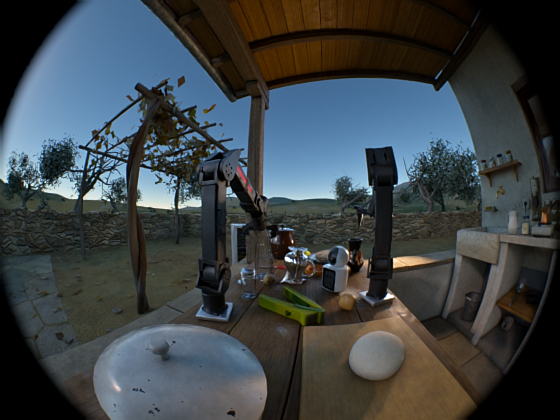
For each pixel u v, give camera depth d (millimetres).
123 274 1833
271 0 564
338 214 5687
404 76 1226
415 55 883
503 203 489
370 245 4791
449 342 471
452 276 844
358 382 125
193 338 134
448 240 3708
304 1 572
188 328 155
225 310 372
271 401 122
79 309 605
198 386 70
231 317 359
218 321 333
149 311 1177
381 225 400
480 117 607
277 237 949
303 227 5770
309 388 133
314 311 342
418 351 137
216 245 373
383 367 120
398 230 5011
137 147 1213
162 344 89
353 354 169
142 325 377
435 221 4630
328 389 126
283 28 869
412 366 112
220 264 382
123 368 51
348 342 226
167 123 1586
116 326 739
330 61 1285
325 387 131
